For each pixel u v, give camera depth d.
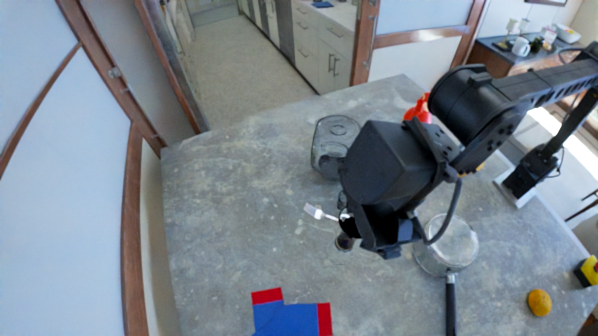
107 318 0.376
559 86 0.180
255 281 0.576
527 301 0.448
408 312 0.494
